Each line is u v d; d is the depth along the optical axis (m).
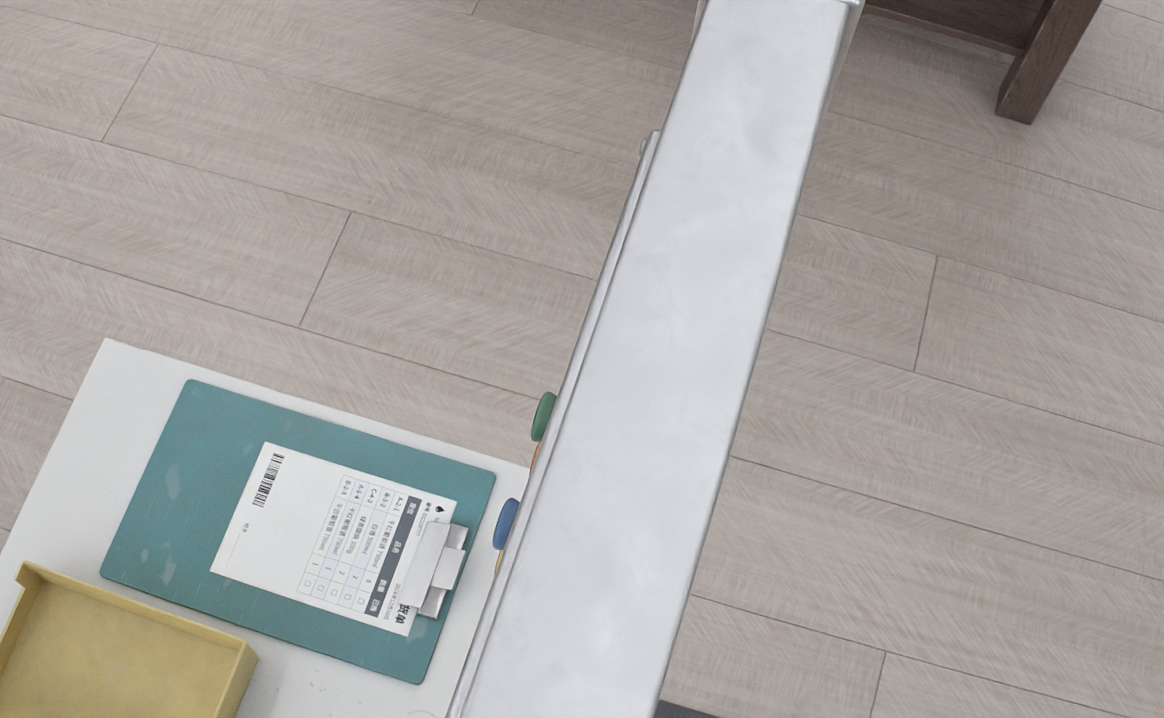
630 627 0.303
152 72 1.953
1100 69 2.024
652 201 0.353
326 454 0.952
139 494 0.933
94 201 1.851
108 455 0.948
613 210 1.871
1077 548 1.673
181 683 0.874
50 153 1.885
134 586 0.903
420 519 0.933
